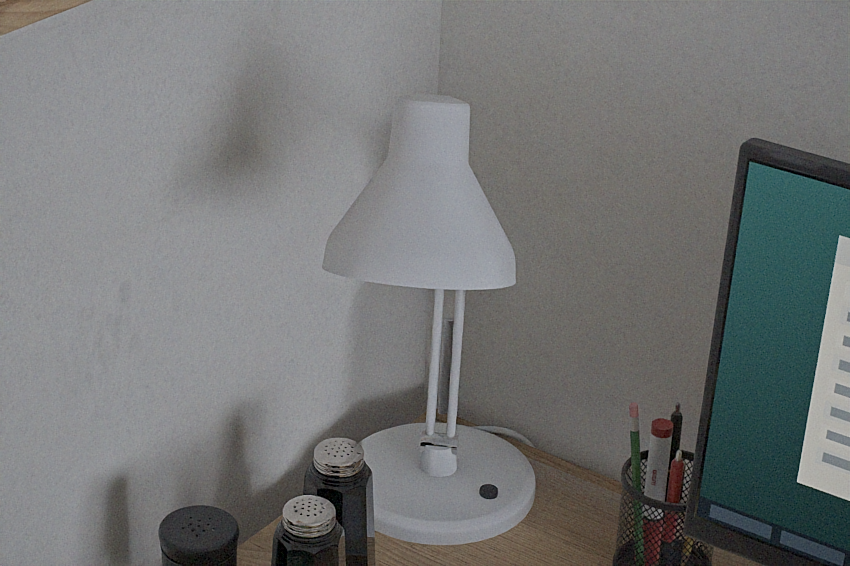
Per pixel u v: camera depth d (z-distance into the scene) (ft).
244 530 5.949
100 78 4.826
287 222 5.652
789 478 4.907
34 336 4.912
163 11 4.942
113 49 4.833
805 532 4.930
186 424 5.546
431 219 4.572
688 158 5.670
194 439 5.599
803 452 4.863
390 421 6.463
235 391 5.693
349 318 6.073
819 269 4.686
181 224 5.257
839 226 4.624
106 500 5.351
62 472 5.162
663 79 5.621
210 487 5.735
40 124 4.703
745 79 5.472
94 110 4.843
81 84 4.777
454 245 4.560
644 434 6.123
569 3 5.707
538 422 6.349
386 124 5.917
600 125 5.800
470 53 5.971
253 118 5.375
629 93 5.703
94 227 4.974
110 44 4.819
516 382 6.340
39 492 5.110
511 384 6.355
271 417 5.885
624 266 5.935
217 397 5.629
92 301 5.054
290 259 5.719
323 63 5.563
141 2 4.865
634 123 5.730
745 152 4.697
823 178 4.610
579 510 5.841
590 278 6.023
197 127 5.190
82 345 5.074
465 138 4.674
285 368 5.868
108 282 5.083
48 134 4.736
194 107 5.155
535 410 6.338
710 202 5.682
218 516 5.063
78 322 5.034
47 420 5.050
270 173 5.514
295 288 5.785
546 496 5.896
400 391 6.458
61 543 5.248
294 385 5.935
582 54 5.745
